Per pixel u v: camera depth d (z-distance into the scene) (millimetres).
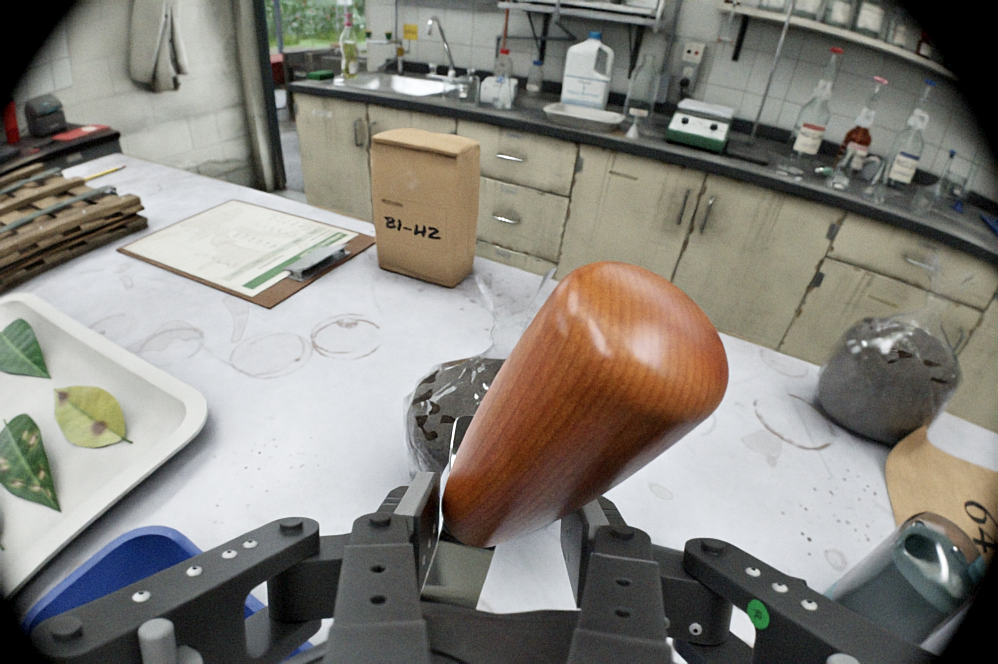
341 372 472
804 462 422
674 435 83
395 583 71
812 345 1447
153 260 617
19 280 552
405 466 387
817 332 1419
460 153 518
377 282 617
